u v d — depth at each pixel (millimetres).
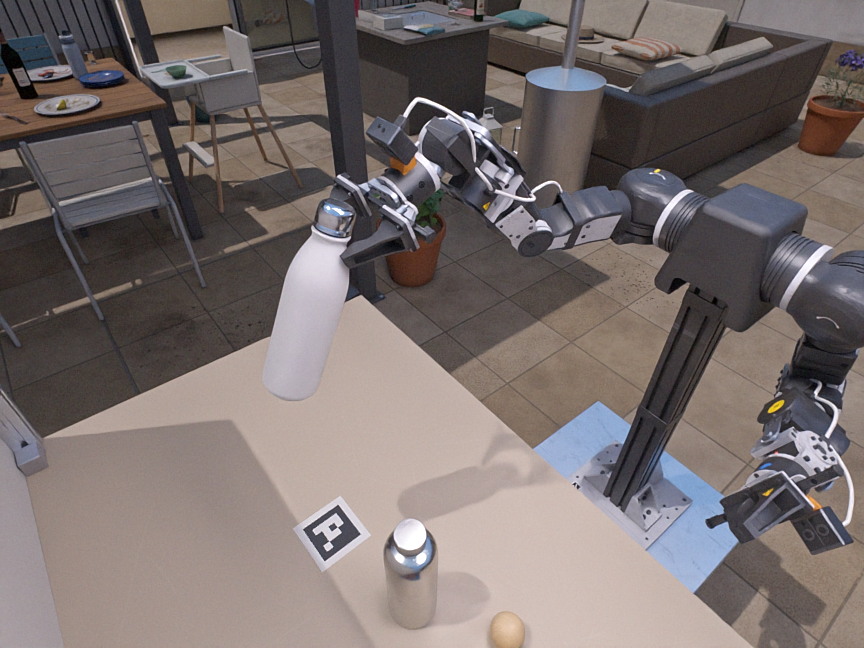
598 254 2851
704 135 3317
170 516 896
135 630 762
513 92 4939
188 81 2726
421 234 568
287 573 824
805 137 3868
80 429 1035
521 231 749
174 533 873
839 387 794
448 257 2824
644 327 2395
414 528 655
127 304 2509
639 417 1022
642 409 1005
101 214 2268
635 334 2359
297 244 2917
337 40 1768
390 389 1118
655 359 2238
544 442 1342
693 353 874
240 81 2924
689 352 877
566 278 2682
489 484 945
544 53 4992
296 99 4765
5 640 595
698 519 1183
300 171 3625
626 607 788
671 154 3170
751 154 3871
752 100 3493
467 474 961
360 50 4170
